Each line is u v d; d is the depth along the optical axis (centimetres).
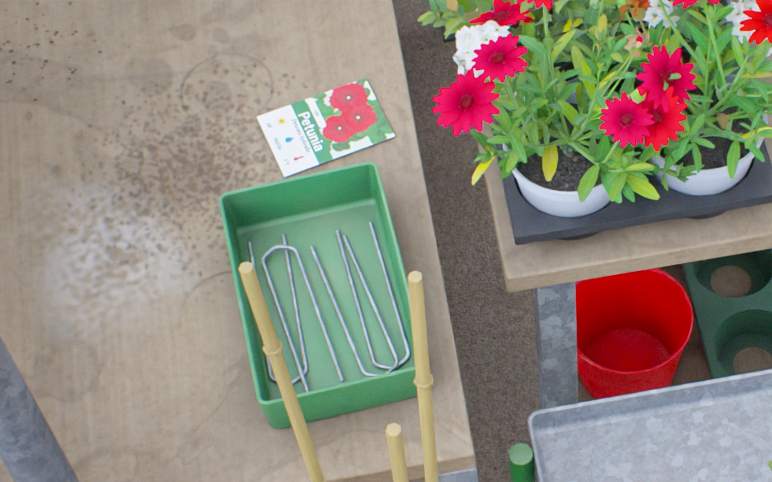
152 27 161.7
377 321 144.7
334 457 138.7
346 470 138.1
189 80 158.5
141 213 151.0
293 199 148.5
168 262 148.3
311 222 149.9
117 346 144.1
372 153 154.1
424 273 147.6
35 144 154.9
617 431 162.2
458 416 140.5
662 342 208.0
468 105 139.8
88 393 141.8
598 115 148.4
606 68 145.8
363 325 144.2
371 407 141.0
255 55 159.9
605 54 152.0
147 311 145.8
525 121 142.6
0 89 158.1
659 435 162.0
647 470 160.1
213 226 150.2
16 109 156.9
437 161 259.9
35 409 86.4
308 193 148.4
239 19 162.2
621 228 157.1
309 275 147.1
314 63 159.4
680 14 152.0
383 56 159.8
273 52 160.1
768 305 206.4
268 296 146.0
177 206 151.3
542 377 176.4
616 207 153.1
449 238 252.7
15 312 145.9
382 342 143.7
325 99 157.0
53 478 90.5
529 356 242.5
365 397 138.9
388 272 147.2
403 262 148.2
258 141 154.9
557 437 161.9
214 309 145.9
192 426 140.2
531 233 151.7
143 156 154.1
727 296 212.1
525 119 145.8
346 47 160.4
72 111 156.7
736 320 206.9
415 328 110.5
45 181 152.8
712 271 213.8
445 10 153.2
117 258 148.6
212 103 157.1
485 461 234.2
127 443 139.5
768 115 163.5
